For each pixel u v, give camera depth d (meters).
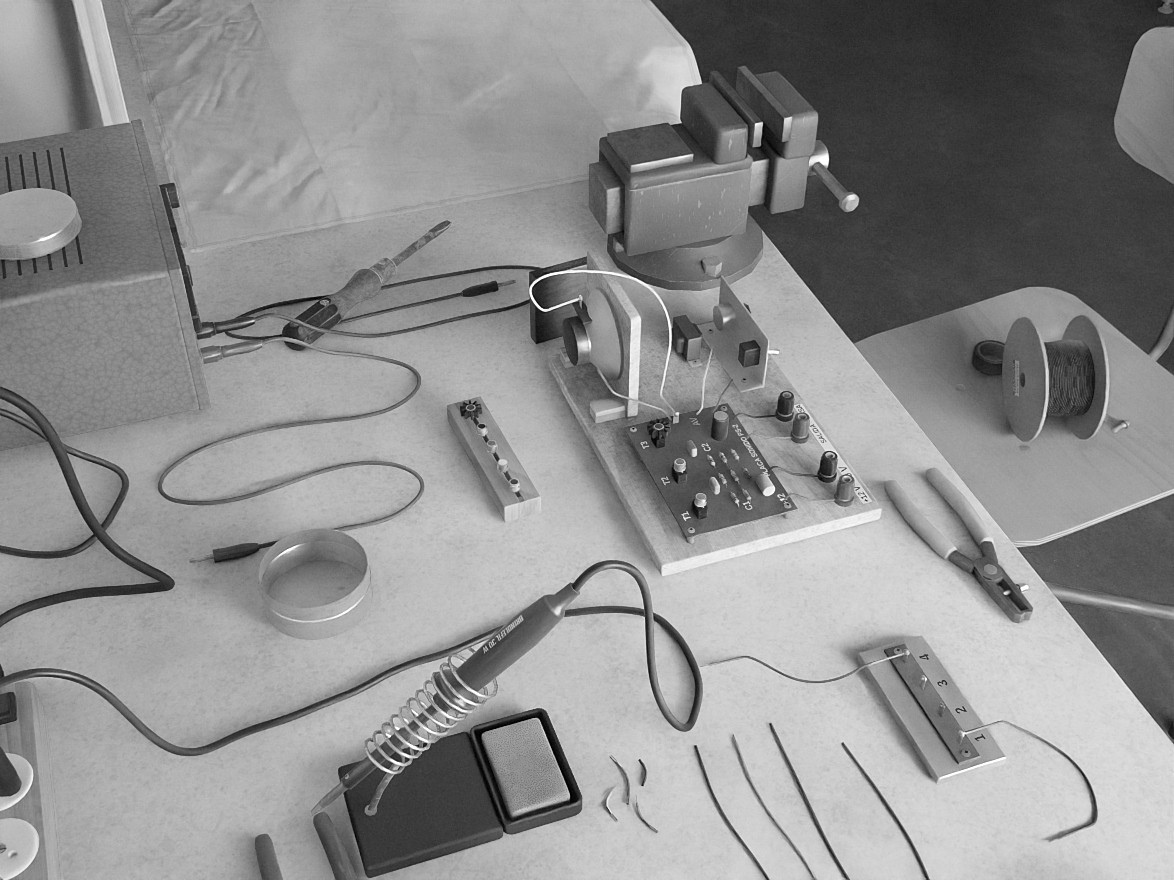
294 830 0.904
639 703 0.978
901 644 1.004
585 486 1.136
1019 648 1.016
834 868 0.885
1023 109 3.410
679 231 1.320
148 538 1.091
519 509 1.102
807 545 1.089
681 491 1.094
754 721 0.968
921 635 1.014
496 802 0.903
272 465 1.152
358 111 1.571
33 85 1.429
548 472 1.148
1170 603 2.258
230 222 1.409
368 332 1.281
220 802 0.918
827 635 1.024
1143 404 1.695
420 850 0.880
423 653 1.010
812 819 0.911
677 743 0.954
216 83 1.616
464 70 1.641
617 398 1.174
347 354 1.234
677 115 1.578
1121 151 3.270
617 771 0.937
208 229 1.400
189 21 1.729
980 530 1.085
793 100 1.300
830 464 1.107
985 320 1.813
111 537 1.092
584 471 1.149
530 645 0.834
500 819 0.897
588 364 1.225
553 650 1.012
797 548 1.087
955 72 3.545
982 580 1.053
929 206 3.097
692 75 1.665
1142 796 0.925
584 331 1.147
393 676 0.994
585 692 0.985
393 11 1.749
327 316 1.260
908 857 0.891
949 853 0.894
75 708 0.973
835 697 0.983
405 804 0.904
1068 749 0.952
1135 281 2.897
